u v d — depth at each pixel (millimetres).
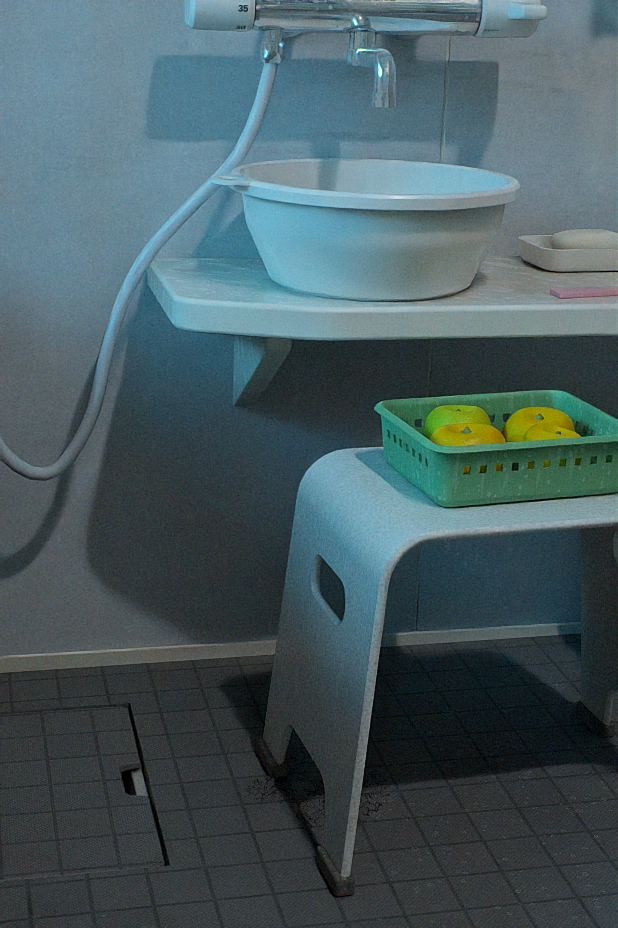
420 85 1557
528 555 1739
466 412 1325
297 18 1414
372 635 1211
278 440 1636
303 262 1368
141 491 1621
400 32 1448
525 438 1295
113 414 1590
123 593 1650
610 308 1400
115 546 1633
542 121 1594
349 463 1369
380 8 1424
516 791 1429
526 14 1416
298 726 1379
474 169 1500
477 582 1736
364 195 1307
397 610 1725
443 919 1233
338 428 1647
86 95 1491
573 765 1479
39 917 1223
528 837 1354
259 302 1358
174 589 1661
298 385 1623
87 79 1487
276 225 1365
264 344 1433
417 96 1559
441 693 1621
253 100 1526
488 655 1714
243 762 1469
